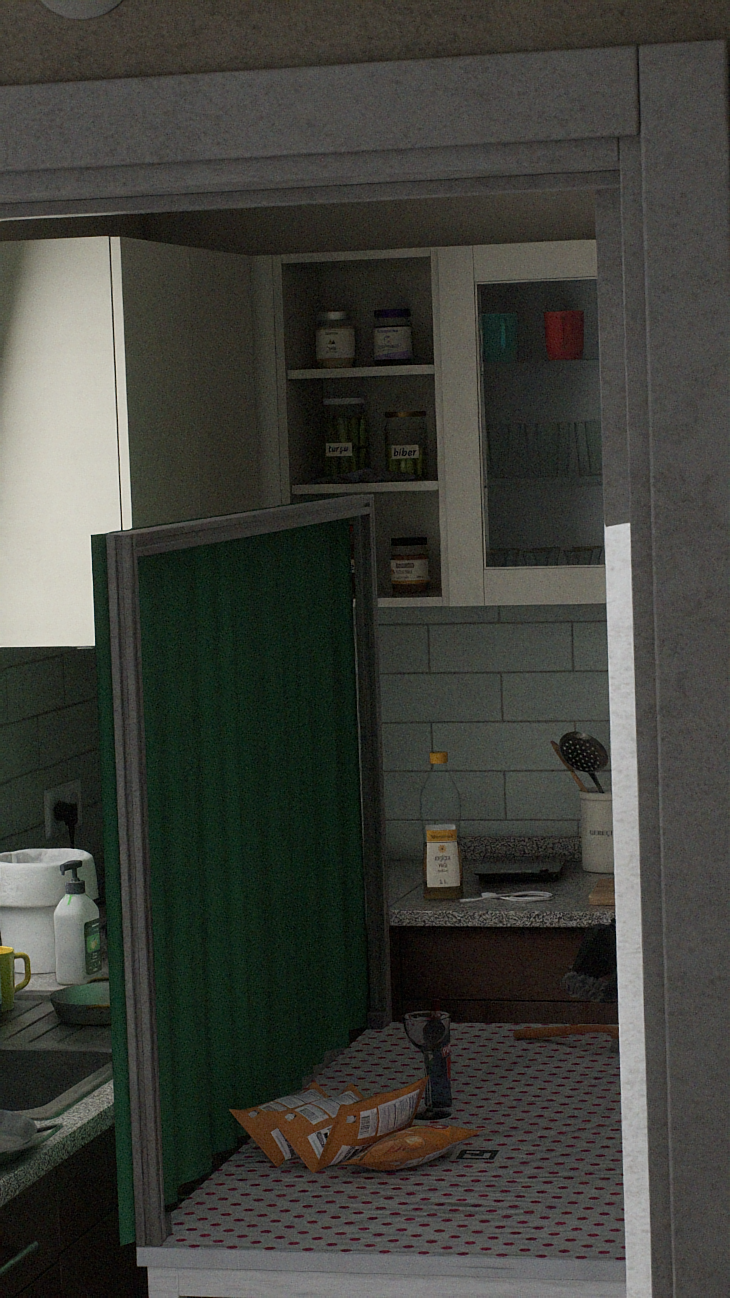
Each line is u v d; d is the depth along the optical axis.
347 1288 3.583
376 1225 3.684
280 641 4.395
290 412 5.926
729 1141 2.282
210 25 2.318
